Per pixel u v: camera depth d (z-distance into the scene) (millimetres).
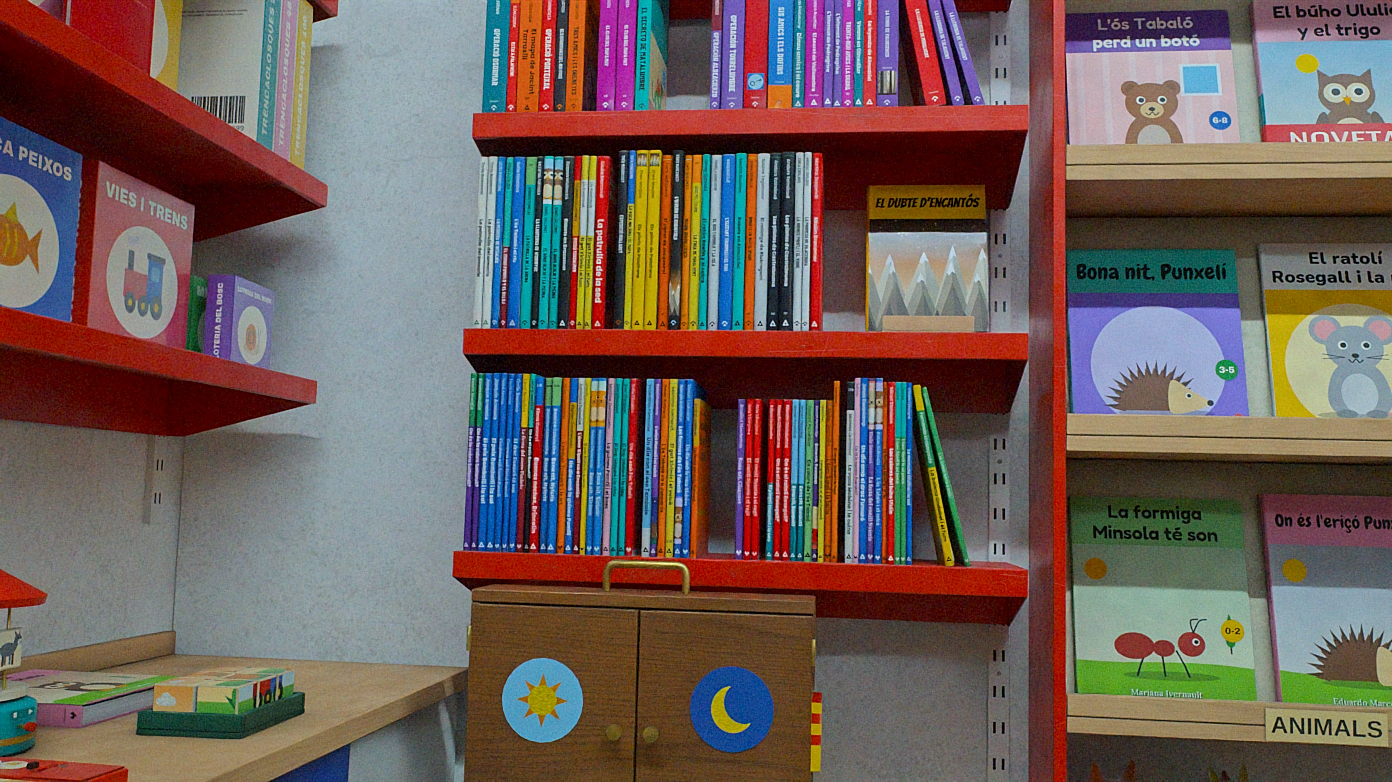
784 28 1622
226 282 1663
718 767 1421
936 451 1550
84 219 1425
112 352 1304
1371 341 1628
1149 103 1692
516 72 1667
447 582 1826
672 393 1596
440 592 1826
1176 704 1478
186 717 1233
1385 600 1587
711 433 1797
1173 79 1699
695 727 1428
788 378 1775
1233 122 1669
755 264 1616
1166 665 1604
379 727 1444
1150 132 1679
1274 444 1493
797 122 1600
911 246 1677
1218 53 1703
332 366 1881
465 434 1844
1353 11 1689
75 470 1636
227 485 1884
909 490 1550
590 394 1614
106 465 1704
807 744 1411
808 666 1419
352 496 1857
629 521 1587
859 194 1788
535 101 1659
